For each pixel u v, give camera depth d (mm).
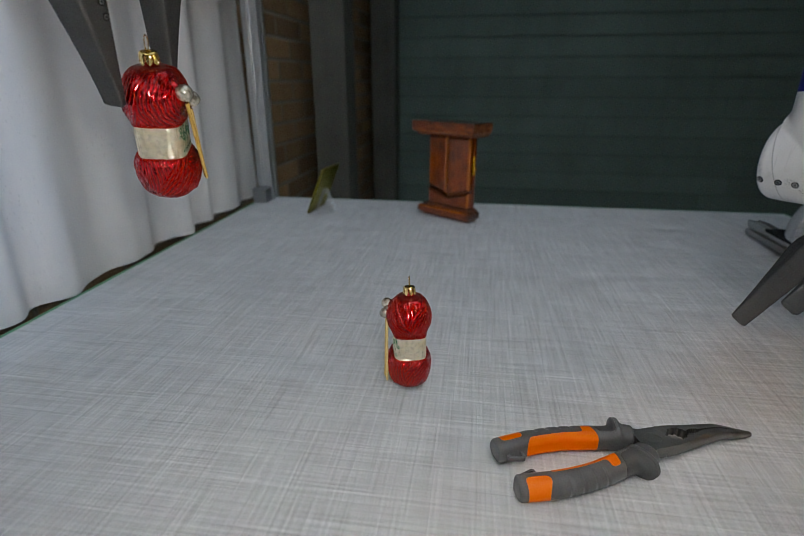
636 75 2630
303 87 1884
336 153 1830
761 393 505
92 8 287
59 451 426
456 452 425
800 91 588
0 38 615
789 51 2475
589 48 2628
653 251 925
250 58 1213
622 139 2751
